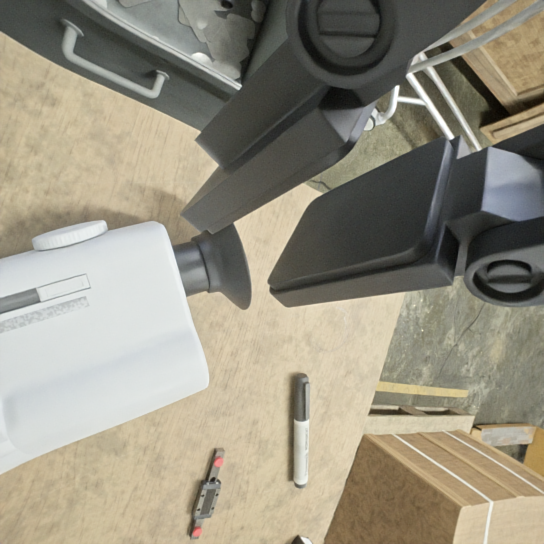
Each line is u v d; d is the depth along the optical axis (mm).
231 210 55
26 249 222
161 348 208
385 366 1757
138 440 282
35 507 249
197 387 226
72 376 191
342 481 423
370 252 54
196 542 327
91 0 407
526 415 2915
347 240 61
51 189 224
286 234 324
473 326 2143
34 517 250
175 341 212
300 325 350
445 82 1669
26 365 182
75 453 257
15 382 181
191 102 632
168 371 205
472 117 1824
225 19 704
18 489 242
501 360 2446
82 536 270
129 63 538
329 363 379
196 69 492
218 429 320
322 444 393
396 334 1762
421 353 1898
